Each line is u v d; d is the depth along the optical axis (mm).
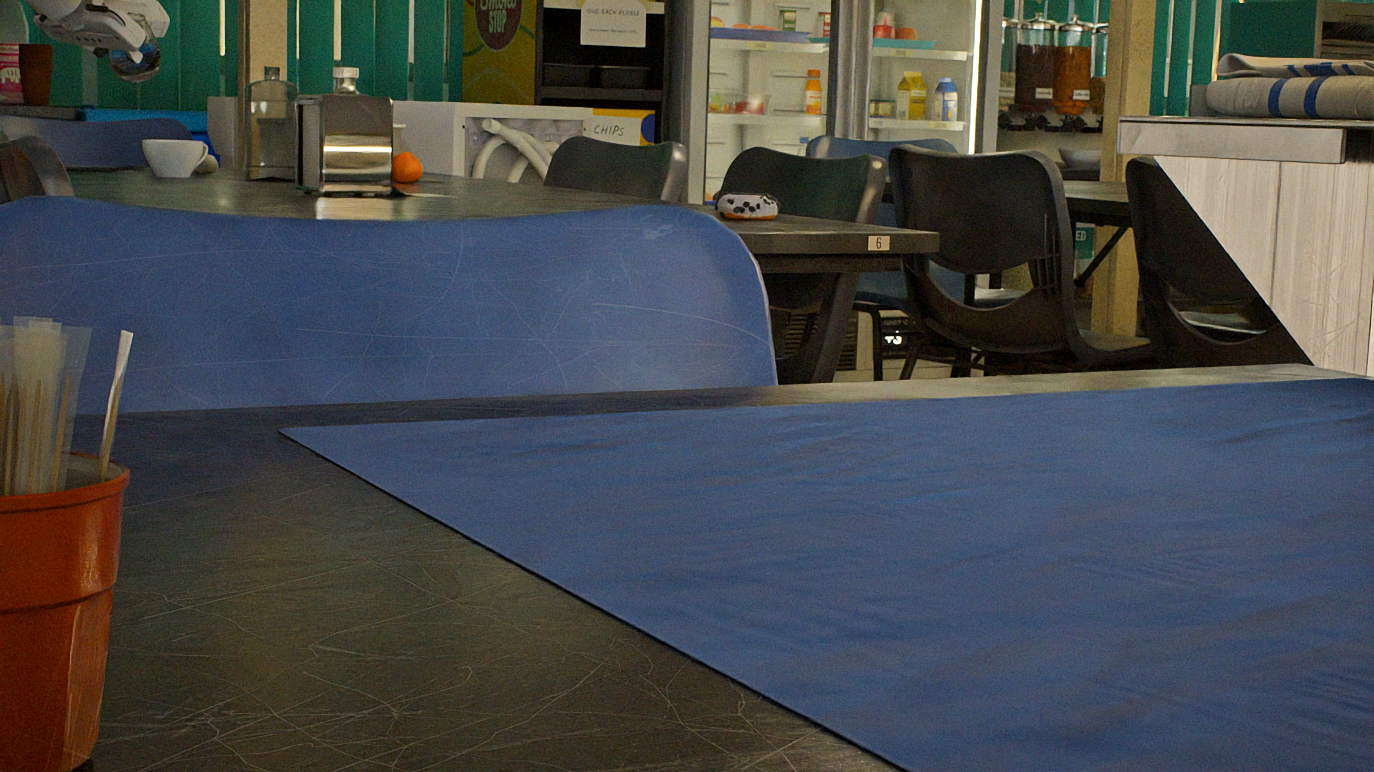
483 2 5826
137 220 1035
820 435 888
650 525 685
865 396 1021
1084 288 4491
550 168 3639
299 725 457
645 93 5692
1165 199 3439
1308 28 7020
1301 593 616
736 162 3124
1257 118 1345
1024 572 632
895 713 478
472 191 3215
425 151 4225
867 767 441
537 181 4525
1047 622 570
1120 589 613
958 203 3806
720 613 568
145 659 506
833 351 2767
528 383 1106
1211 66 7533
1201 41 7483
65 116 4927
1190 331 3453
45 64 4930
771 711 480
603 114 5665
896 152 3936
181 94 5724
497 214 2576
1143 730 471
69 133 4159
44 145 2218
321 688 486
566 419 910
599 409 948
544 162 4471
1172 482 799
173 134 4244
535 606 573
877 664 521
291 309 1067
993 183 3719
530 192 3247
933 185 3855
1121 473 816
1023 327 3783
